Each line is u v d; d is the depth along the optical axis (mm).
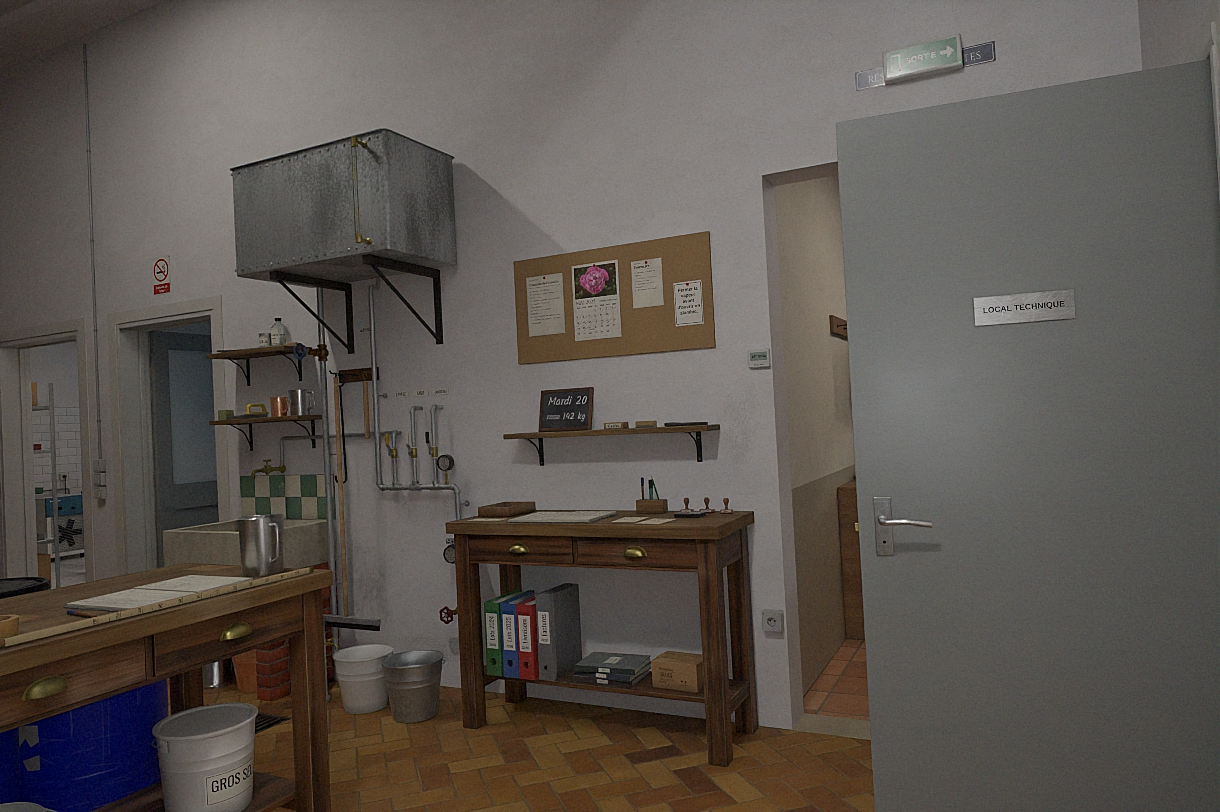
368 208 3687
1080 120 1952
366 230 3693
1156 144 1898
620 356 3714
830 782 2881
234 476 4859
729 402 3484
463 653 3579
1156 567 1896
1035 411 1985
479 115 4057
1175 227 1884
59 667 1898
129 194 5290
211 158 4937
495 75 4013
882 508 2104
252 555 2557
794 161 3356
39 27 5454
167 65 5116
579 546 3322
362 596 4413
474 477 4080
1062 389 1965
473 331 4079
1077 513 1953
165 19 5123
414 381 4247
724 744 3045
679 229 3583
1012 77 2995
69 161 5578
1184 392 1878
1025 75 2976
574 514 3516
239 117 4827
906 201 2089
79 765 2634
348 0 4440
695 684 3226
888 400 2104
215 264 4925
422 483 4227
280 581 2457
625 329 3689
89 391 5489
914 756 2081
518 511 3725
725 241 3489
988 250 2022
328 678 4401
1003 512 2009
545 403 3868
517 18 3955
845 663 4204
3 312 5944
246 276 4093
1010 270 2005
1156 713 1896
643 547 3194
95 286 5454
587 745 3316
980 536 2027
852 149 2136
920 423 2077
